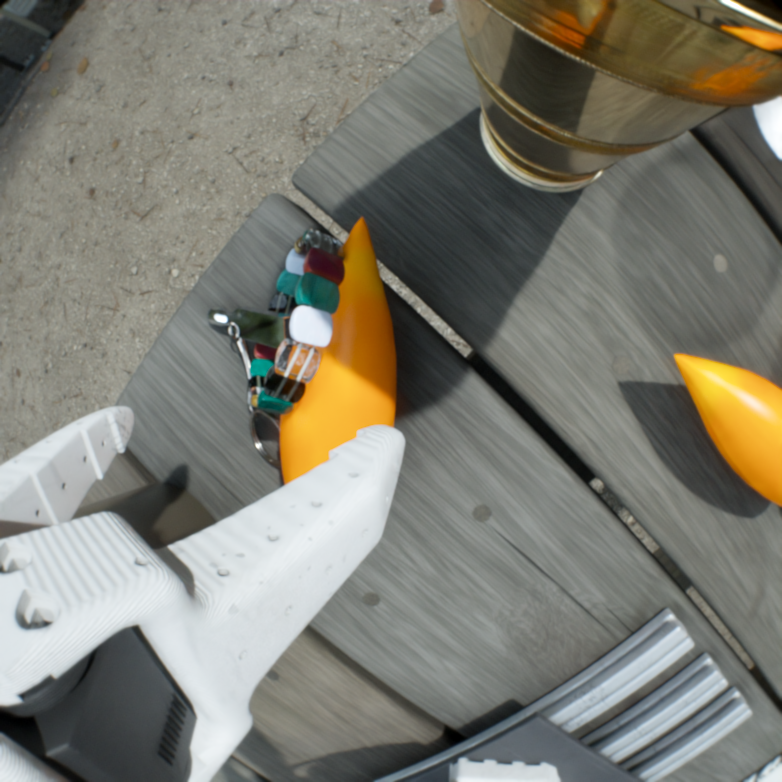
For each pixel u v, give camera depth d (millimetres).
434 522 207
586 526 198
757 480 153
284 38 861
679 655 181
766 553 187
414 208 186
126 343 1037
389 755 239
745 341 174
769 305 168
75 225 1008
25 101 971
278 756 253
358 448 91
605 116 78
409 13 816
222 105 909
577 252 180
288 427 170
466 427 198
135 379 217
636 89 60
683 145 163
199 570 58
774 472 144
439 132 179
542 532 201
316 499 76
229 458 216
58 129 972
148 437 221
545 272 183
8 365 1116
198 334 208
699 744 192
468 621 214
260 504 74
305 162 189
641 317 180
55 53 931
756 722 203
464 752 203
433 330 206
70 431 95
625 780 193
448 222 185
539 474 197
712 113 62
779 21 52
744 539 188
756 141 154
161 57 902
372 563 215
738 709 182
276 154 915
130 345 1036
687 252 172
